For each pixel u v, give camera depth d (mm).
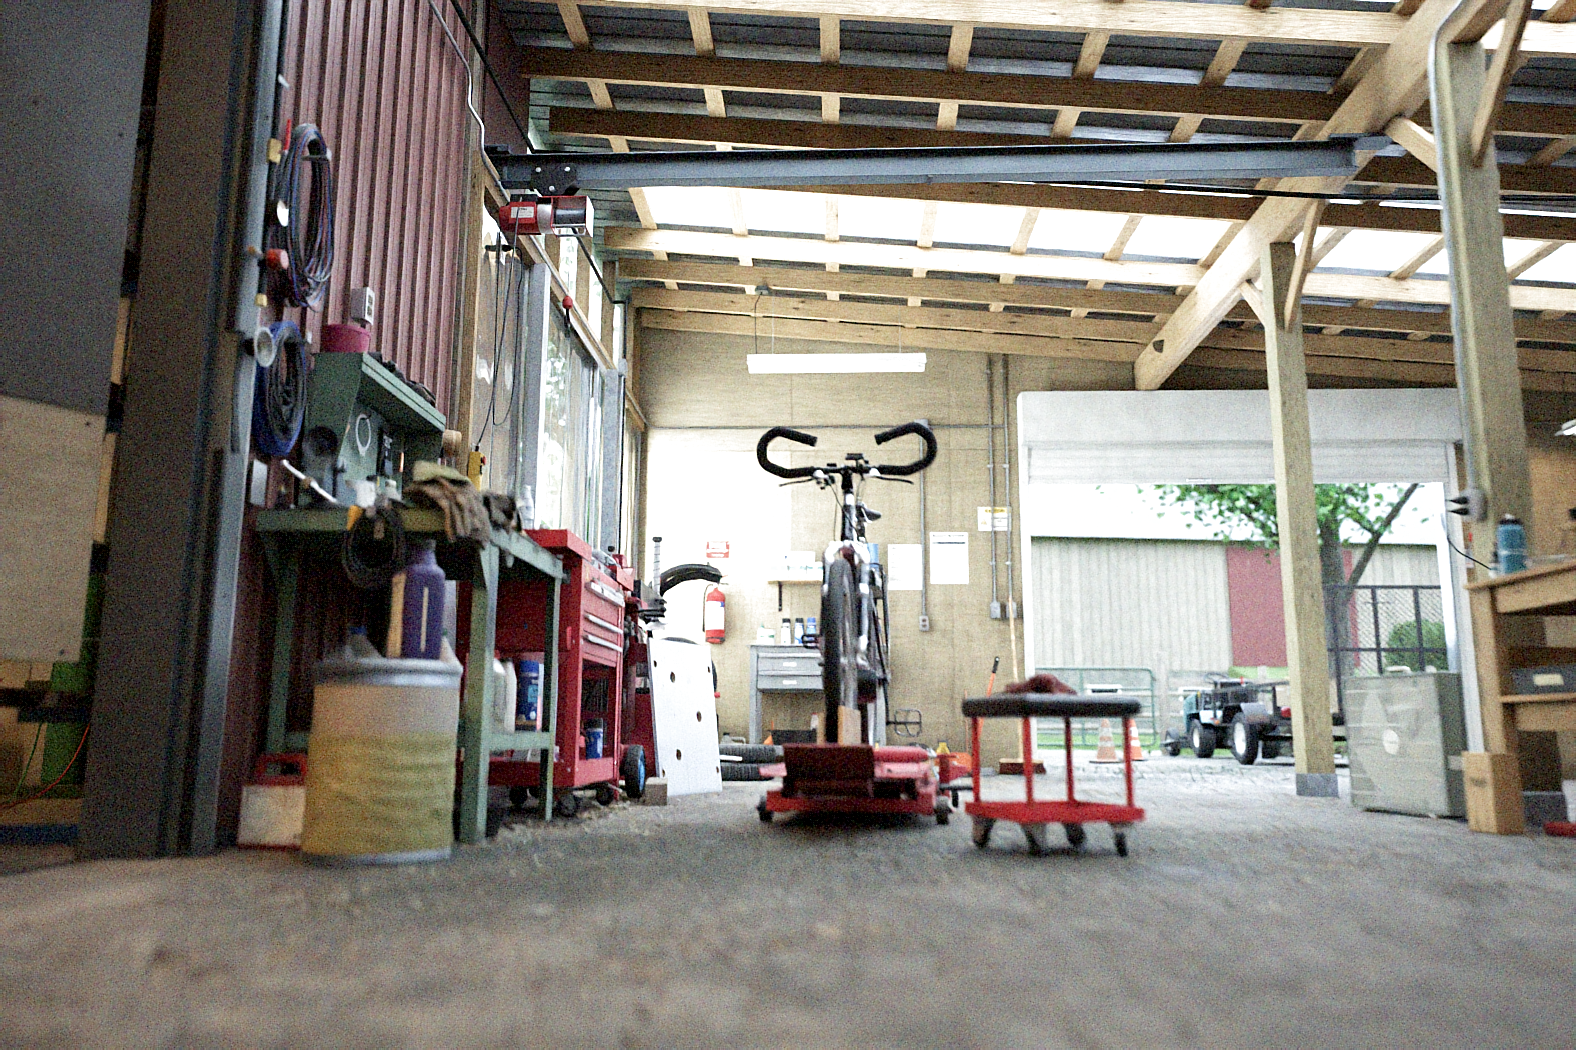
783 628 8660
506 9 5465
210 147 3001
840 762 3207
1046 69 5550
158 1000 1298
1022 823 2811
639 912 1944
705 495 8972
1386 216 6465
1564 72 5221
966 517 8853
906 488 8912
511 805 4651
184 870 2479
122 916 1872
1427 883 2372
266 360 3016
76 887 2208
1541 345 8412
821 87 5585
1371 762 4616
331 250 3470
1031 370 9031
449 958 1535
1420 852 3000
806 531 8889
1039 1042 1133
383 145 4089
